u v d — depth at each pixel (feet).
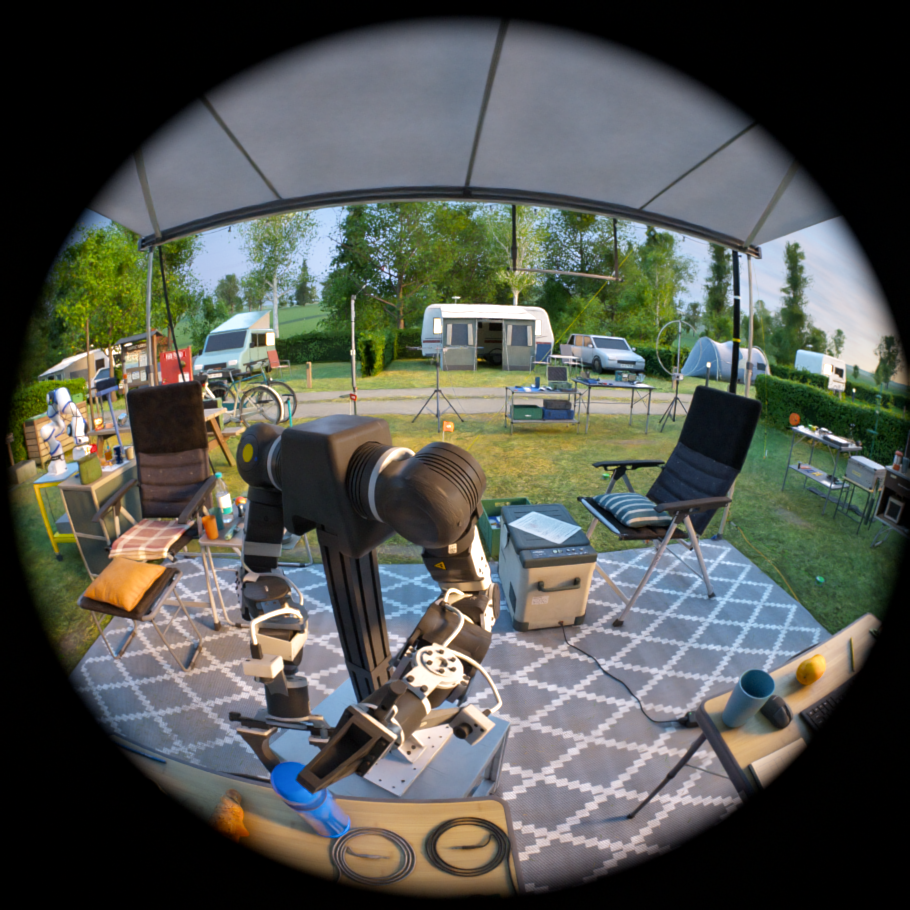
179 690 3.922
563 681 4.813
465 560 1.603
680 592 6.534
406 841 1.212
